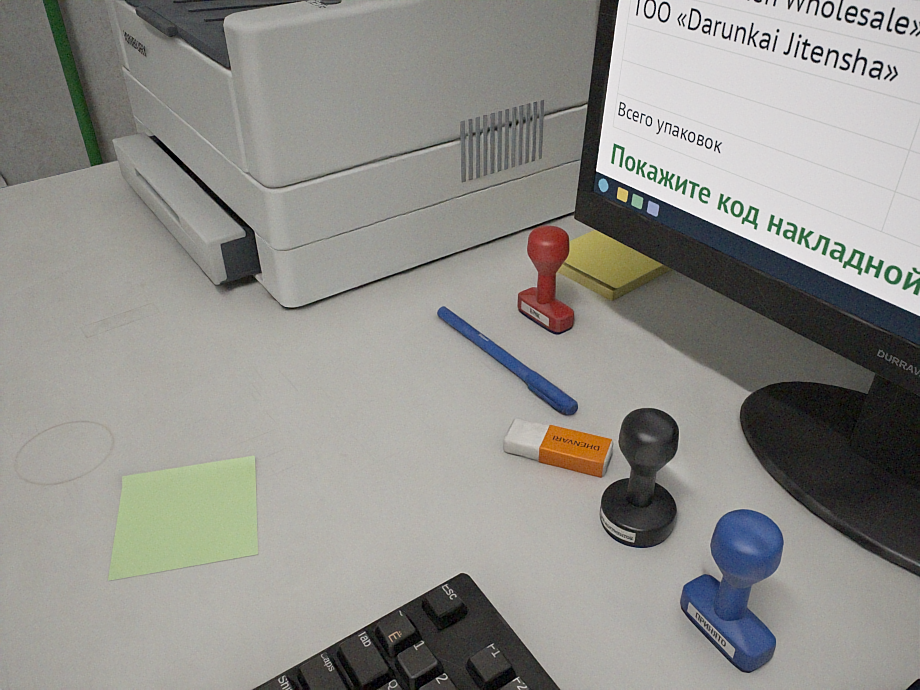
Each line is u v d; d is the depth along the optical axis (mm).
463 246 697
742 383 554
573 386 555
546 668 386
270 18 522
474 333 592
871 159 380
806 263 423
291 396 552
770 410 513
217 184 667
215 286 667
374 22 556
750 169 432
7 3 1426
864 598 414
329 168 590
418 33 579
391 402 545
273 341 603
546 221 748
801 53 391
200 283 671
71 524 463
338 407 541
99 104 1586
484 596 395
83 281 677
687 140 458
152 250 717
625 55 474
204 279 676
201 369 578
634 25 463
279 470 495
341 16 542
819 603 412
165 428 528
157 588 427
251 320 626
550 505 468
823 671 382
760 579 356
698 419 525
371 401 546
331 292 643
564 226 739
